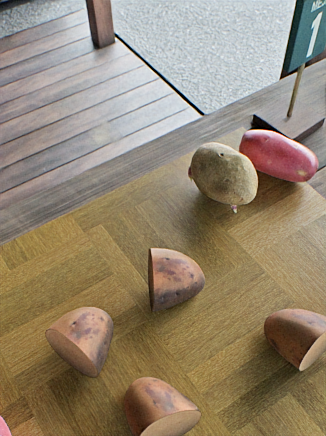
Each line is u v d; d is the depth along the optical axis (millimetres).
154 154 586
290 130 585
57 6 2260
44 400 417
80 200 546
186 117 1814
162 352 441
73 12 2229
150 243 510
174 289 431
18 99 1882
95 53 2050
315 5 475
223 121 618
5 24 2178
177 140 599
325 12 495
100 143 1740
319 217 528
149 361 436
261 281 483
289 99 618
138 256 501
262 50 2049
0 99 1884
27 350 443
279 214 531
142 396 364
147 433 357
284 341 402
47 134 1769
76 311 408
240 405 413
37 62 2017
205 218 528
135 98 1880
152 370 432
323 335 390
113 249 506
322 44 533
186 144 595
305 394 418
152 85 1925
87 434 401
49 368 434
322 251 502
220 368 432
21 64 2011
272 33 2119
